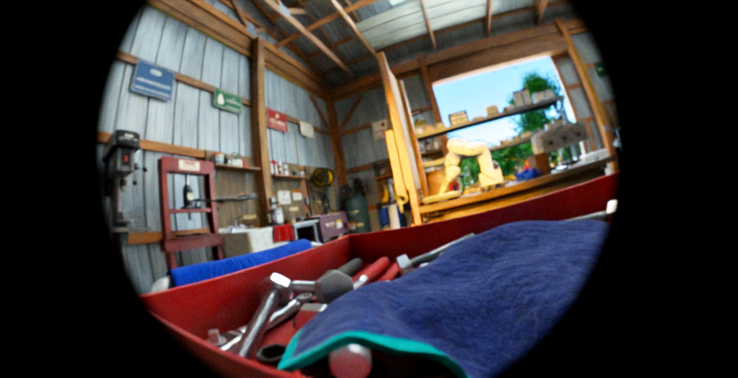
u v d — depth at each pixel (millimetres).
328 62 5070
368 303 145
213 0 2702
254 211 2724
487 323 129
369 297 157
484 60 4092
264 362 111
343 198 4534
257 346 169
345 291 232
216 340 161
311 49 4728
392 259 486
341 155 5179
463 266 223
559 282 116
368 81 5145
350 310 132
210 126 2451
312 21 3965
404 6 3440
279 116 3650
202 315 189
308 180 3945
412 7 3478
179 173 1679
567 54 3565
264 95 3204
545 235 210
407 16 3690
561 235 197
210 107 2494
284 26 4176
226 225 2293
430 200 1438
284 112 3861
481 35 4306
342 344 84
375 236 507
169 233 1425
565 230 203
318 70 5254
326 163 4767
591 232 175
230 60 2910
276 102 3721
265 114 3148
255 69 3196
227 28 2869
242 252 1935
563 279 118
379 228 4704
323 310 146
